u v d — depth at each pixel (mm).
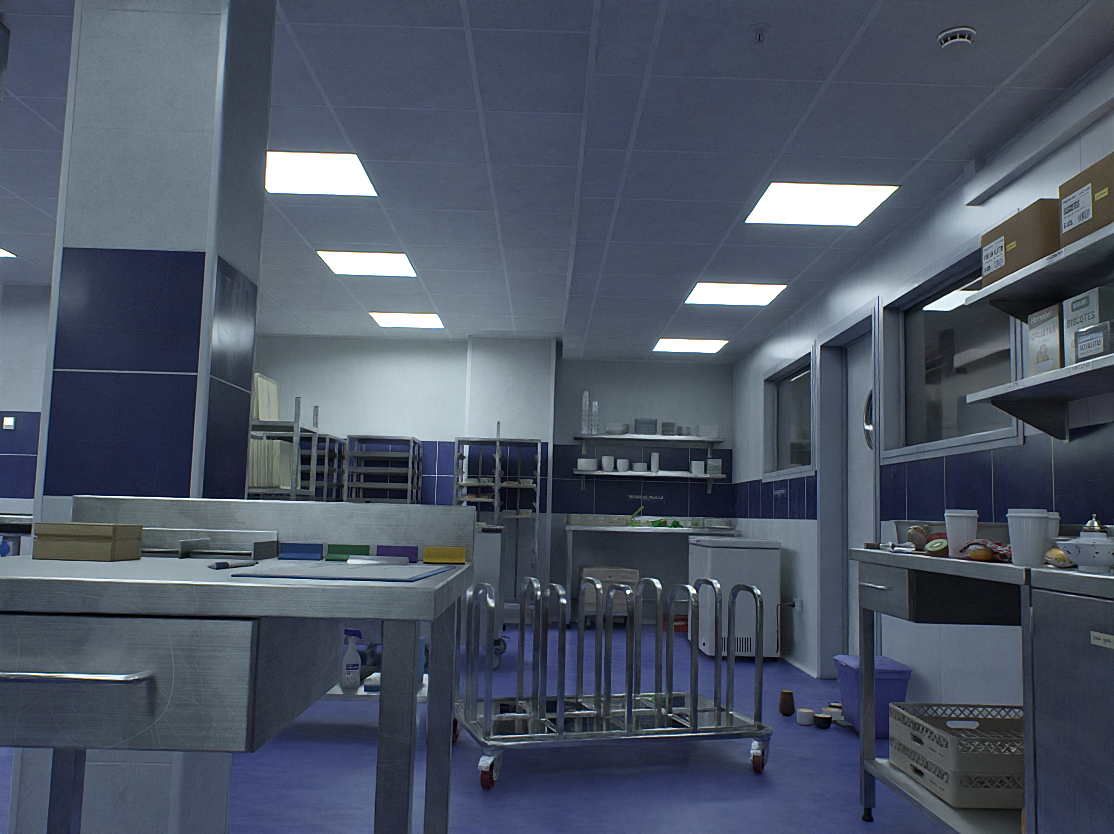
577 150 4316
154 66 2548
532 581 4020
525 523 8679
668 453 8999
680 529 8270
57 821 1579
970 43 2894
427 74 3605
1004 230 3128
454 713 3910
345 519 1681
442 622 1619
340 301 7586
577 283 6177
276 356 9047
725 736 3651
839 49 3030
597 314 7110
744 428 8491
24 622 1095
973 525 2603
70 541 1415
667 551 8907
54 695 1088
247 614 1092
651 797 3344
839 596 6008
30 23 3301
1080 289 3095
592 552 8897
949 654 4114
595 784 3487
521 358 8831
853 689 4405
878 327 5099
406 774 1100
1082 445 3139
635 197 4485
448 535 1680
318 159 4498
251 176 2792
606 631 3920
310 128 4147
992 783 2840
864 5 2768
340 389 9023
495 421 8769
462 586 1460
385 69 3573
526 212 5218
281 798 3218
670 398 9052
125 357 2468
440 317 8096
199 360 2467
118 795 2358
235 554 1586
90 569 1240
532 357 8833
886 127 3616
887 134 3681
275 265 6506
